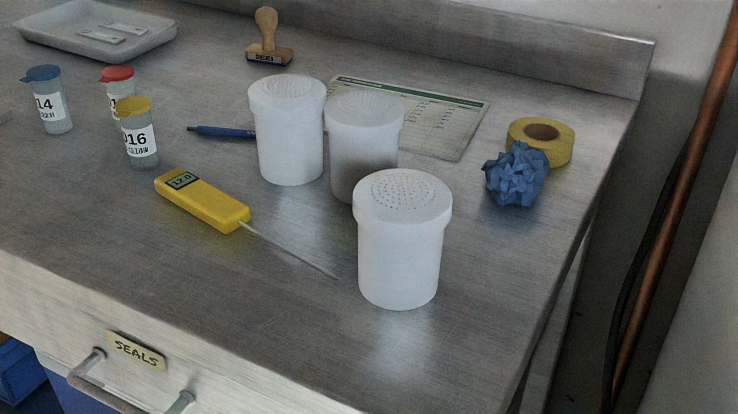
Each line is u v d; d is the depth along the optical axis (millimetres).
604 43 844
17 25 974
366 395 481
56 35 946
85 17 1062
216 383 587
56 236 622
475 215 659
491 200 680
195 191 653
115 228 633
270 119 646
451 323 540
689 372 609
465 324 539
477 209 667
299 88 660
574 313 1104
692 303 622
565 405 1222
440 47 954
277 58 926
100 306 576
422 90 871
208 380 591
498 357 512
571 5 853
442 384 490
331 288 571
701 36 801
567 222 652
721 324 555
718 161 867
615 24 840
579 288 1074
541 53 889
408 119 807
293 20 1050
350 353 513
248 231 633
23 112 814
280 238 625
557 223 650
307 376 494
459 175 716
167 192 661
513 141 733
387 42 991
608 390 815
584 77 879
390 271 526
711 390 570
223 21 1068
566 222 652
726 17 778
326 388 486
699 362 591
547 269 595
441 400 479
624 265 1013
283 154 672
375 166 642
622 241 993
